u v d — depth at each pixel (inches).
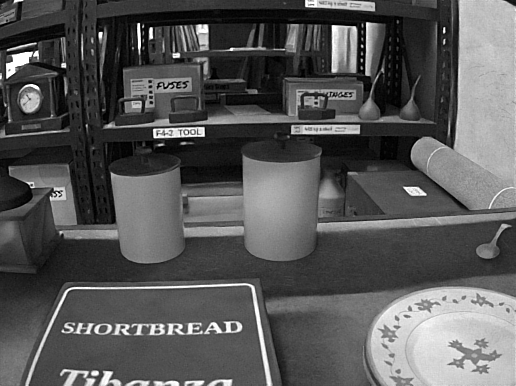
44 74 61.71
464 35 62.71
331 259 25.14
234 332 13.19
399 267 24.02
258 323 13.65
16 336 16.90
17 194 22.76
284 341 18.07
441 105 67.59
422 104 82.67
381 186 59.78
